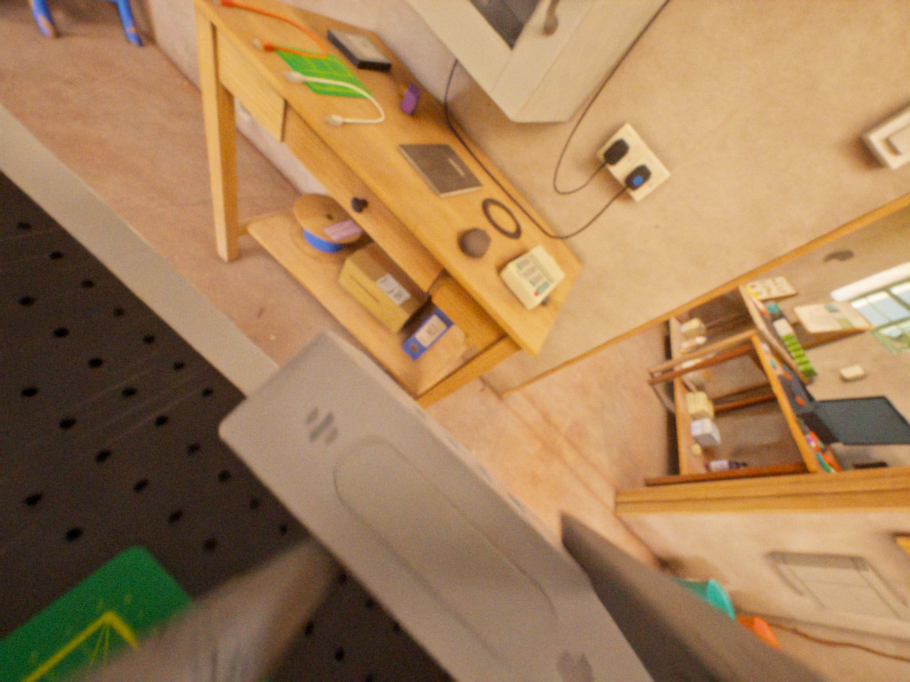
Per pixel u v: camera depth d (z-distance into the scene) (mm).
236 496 177
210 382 195
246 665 51
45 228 184
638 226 856
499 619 79
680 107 687
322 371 90
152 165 1112
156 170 1111
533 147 873
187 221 1090
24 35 1067
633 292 960
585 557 87
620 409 2207
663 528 1526
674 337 3097
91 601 133
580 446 1754
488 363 719
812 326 2382
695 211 776
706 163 717
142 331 187
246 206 1252
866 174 612
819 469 1369
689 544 1499
